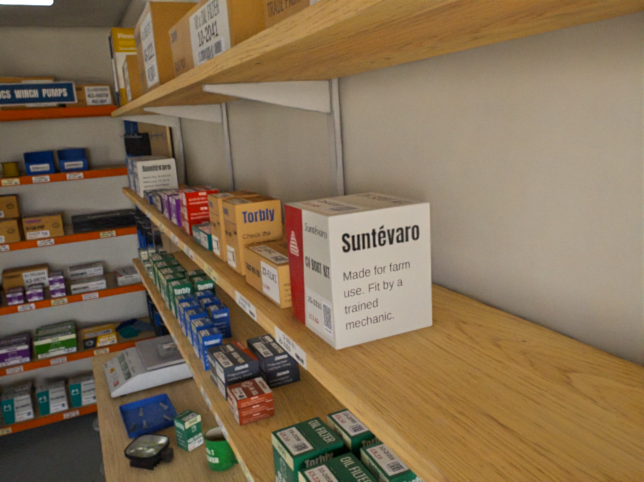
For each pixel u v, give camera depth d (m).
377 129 0.806
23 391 3.377
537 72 0.523
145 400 1.856
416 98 0.707
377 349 0.515
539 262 0.557
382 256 0.524
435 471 0.339
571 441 0.355
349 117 0.879
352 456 0.703
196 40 0.852
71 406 3.476
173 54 1.021
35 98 3.043
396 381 0.451
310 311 0.566
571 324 0.531
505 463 0.338
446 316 0.587
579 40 0.477
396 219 0.523
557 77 0.503
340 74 0.801
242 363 1.047
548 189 0.532
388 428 0.388
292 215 0.573
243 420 0.956
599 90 0.466
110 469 1.519
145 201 1.724
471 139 0.622
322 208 0.540
